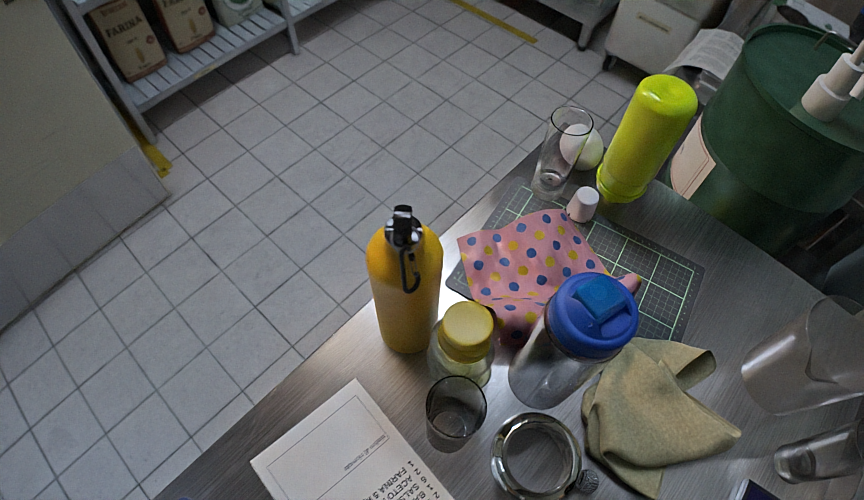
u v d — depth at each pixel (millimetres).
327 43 2263
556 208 673
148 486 1242
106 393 1374
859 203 849
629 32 1914
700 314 593
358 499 478
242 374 1420
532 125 1985
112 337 1470
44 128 1229
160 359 1437
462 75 2147
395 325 482
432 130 1963
